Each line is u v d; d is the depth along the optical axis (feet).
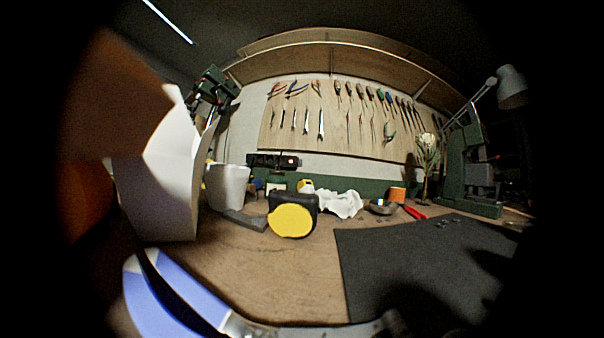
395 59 0.574
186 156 0.195
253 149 1.856
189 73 2.433
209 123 1.312
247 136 1.908
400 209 0.688
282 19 1.147
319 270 0.228
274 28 1.531
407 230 0.308
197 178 0.273
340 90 1.374
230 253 0.242
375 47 0.875
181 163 0.183
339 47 0.854
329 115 1.518
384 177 1.332
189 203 0.212
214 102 1.291
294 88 1.676
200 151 0.259
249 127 1.913
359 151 1.397
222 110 1.500
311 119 1.578
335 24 1.148
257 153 1.697
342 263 0.242
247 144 1.895
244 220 0.477
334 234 0.475
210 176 0.548
